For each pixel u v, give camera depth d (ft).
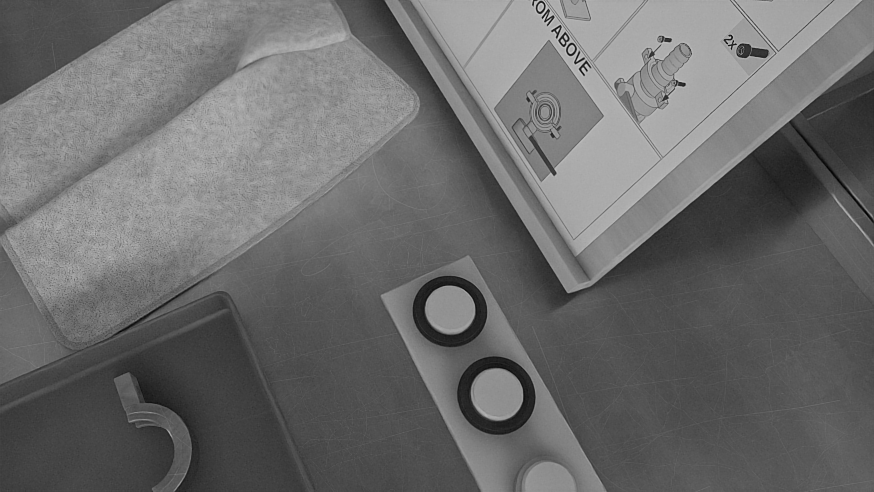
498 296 1.702
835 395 1.645
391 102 1.908
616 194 1.573
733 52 1.349
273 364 1.607
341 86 1.921
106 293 1.648
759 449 1.585
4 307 1.629
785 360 1.673
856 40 1.200
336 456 1.532
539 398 1.586
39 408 1.531
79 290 1.646
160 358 1.589
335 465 1.524
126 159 1.739
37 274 1.647
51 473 1.479
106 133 1.823
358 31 2.010
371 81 1.933
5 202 1.729
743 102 1.348
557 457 1.535
